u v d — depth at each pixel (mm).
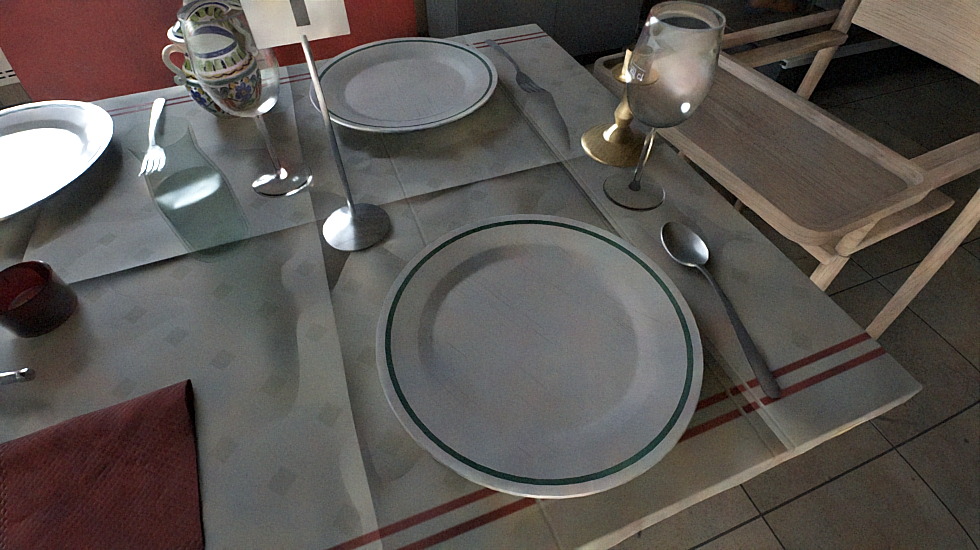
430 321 404
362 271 455
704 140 603
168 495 320
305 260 466
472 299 421
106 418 346
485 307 415
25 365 391
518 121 623
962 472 1019
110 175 560
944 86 2140
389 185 540
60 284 449
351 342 403
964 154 606
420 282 422
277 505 318
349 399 369
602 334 395
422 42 737
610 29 2126
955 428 1086
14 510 312
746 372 380
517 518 312
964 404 1125
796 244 1484
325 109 388
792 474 1028
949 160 597
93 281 451
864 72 2117
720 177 556
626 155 558
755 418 354
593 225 493
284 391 374
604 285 429
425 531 307
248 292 440
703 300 428
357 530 308
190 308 428
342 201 523
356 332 410
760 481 1020
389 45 734
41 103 630
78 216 513
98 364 391
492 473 310
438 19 2107
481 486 325
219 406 366
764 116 639
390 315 395
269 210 515
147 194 536
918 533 944
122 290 443
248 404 367
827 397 364
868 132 1891
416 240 482
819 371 379
